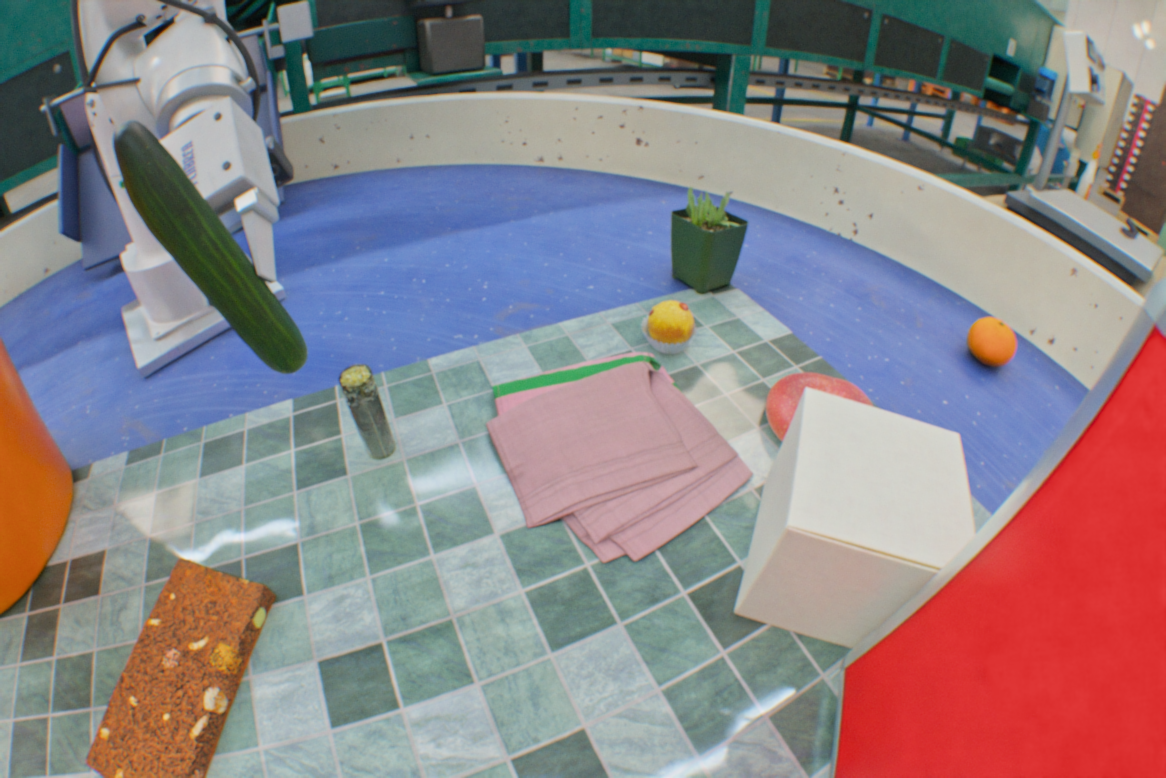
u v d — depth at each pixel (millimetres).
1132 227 819
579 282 530
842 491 212
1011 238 474
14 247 561
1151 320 73
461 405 388
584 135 799
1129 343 81
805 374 382
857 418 248
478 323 473
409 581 275
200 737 176
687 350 442
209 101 268
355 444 355
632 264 562
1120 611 65
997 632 111
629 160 791
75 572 245
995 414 377
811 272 562
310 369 422
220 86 269
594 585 277
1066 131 9836
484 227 639
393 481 331
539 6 1003
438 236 621
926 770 114
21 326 502
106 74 237
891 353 445
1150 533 63
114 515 287
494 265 559
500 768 198
